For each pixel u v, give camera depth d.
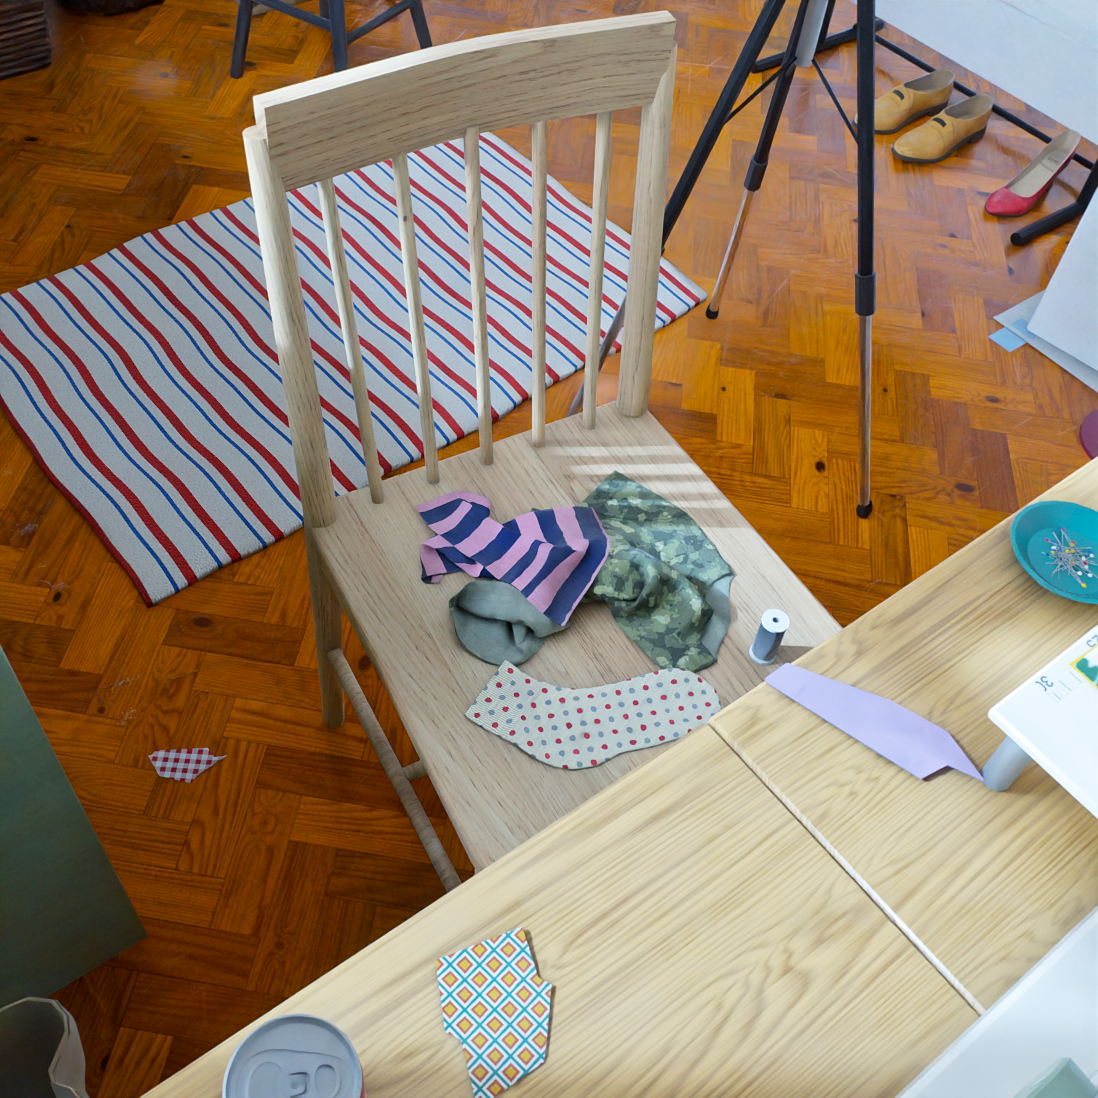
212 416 1.859
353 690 1.321
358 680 1.574
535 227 1.067
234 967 1.323
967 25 2.706
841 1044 0.579
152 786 1.457
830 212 2.338
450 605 1.079
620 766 1.003
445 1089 0.555
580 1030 0.576
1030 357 2.093
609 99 1.009
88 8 2.606
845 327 2.111
